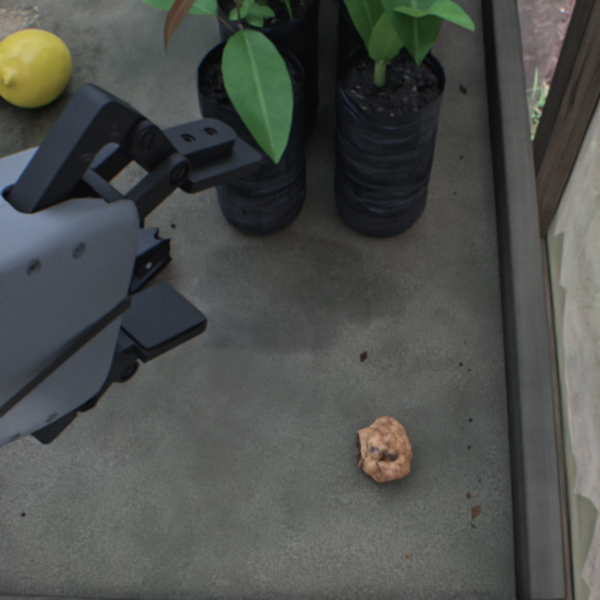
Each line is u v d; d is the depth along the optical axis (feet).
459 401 2.041
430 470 1.974
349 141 1.881
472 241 2.199
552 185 4.283
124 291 1.033
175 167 0.982
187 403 1.994
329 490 1.936
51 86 2.118
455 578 1.901
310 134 2.247
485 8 2.449
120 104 0.867
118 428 1.956
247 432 1.978
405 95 1.805
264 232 2.128
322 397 2.017
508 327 2.069
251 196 1.983
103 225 0.914
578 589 3.977
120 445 1.944
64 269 0.897
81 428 1.945
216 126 1.077
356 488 1.942
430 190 2.247
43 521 1.867
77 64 2.314
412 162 1.911
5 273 0.829
